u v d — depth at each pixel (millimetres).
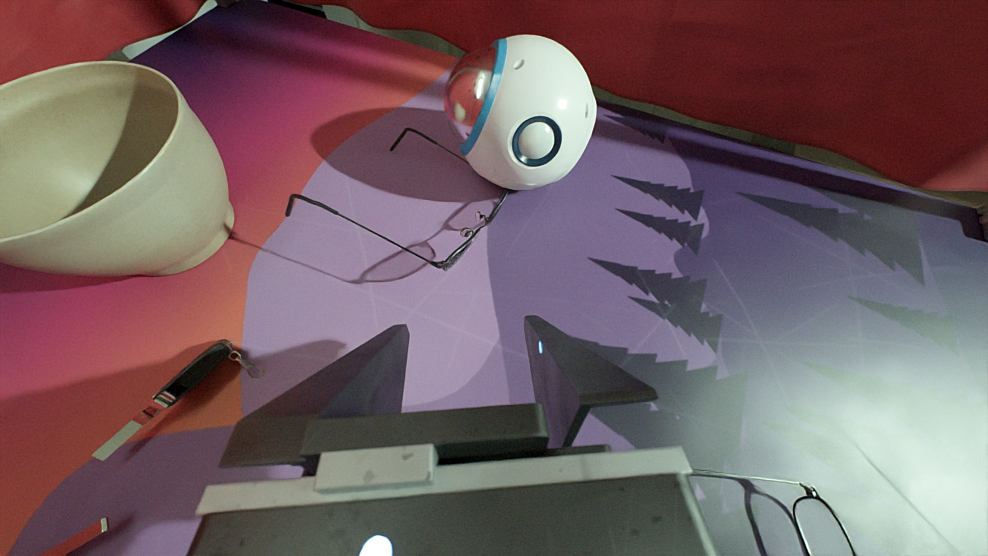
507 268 297
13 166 254
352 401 98
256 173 346
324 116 385
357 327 272
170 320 274
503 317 276
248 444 75
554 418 112
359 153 359
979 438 237
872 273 296
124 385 251
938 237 313
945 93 287
